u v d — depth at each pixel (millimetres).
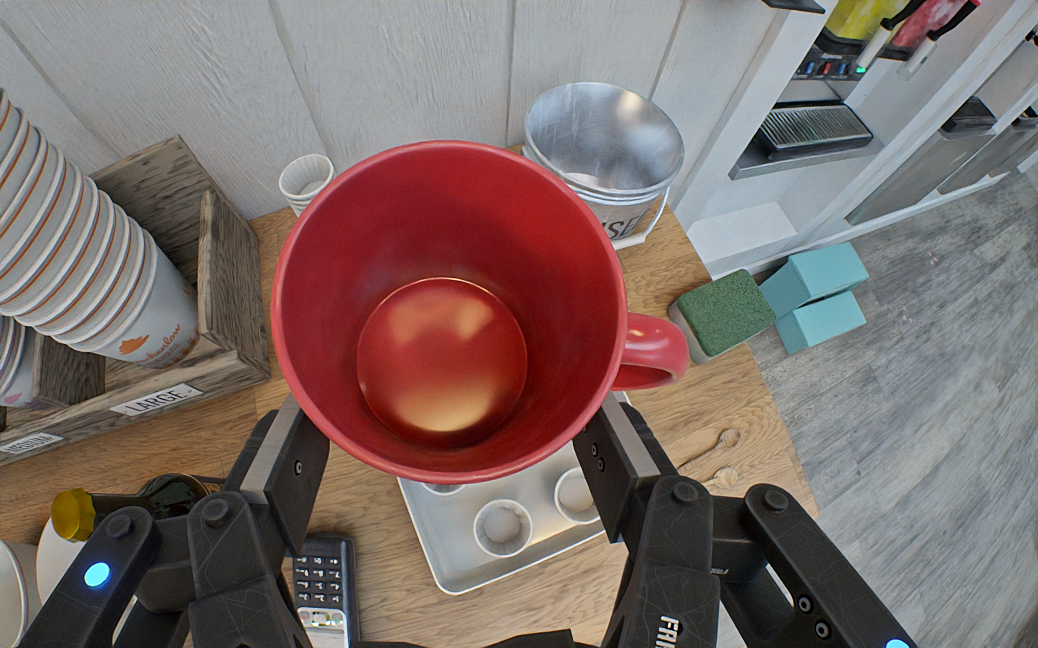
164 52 239
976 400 1290
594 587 298
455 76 380
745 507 68
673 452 343
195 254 378
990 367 1360
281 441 80
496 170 106
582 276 114
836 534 1096
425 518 312
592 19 360
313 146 394
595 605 292
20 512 271
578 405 93
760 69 459
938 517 1095
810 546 57
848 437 1230
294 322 90
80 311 212
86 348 241
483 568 299
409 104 393
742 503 70
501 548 290
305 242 90
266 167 392
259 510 67
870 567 1042
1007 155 1201
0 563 213
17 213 146
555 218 111
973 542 1040
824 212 1099
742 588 69
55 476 294
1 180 131
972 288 1542
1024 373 1353
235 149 355
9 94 184
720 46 430
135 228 262
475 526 284
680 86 483
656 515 67
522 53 378
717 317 360
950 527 1075
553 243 121
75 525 122
